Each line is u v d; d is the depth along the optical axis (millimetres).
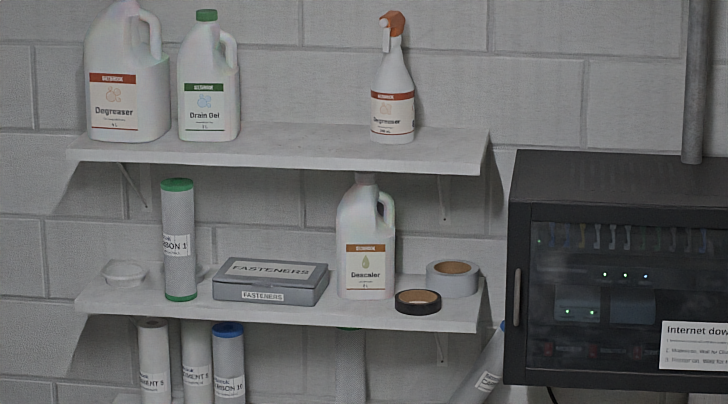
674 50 3176
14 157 3449
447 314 3163
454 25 3225
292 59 3295
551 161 3186
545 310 3124
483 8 3206
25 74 3388
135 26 3163
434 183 3332
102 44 3117
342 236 3205
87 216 3466
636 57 3191
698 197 2946
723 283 2977
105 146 3147
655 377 2992
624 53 3193
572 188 3001
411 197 3348
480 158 3058
